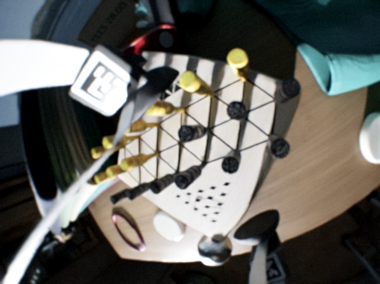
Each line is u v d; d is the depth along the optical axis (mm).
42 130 107
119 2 106
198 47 127
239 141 95
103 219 283
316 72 85
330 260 646
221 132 99
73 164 125
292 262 809
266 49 102
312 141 102
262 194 129
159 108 76
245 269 1003
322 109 93
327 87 83
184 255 190
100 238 1361
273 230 73
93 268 1032
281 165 117
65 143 127
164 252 209
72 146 125
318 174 103
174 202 127
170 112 88
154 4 87
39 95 106
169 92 109
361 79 54
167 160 121
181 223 167
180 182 75
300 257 776
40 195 72
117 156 177
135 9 125
